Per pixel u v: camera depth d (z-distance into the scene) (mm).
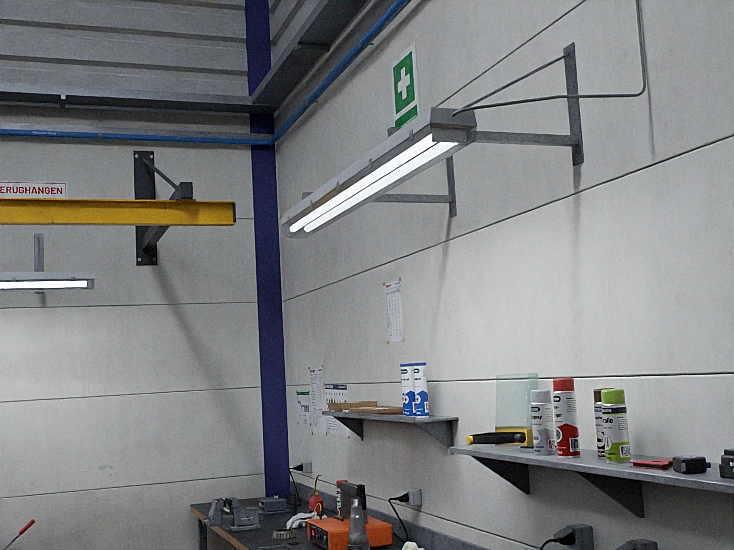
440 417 3780
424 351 4075
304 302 5891
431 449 4017
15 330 5760
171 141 6202
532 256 3177
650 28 2553
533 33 3151
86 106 6125
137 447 5931
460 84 3695
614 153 2720
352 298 4995
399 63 4295
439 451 3937
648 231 2574
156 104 6131
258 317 6319
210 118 6379
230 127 6422
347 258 5066
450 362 3820
